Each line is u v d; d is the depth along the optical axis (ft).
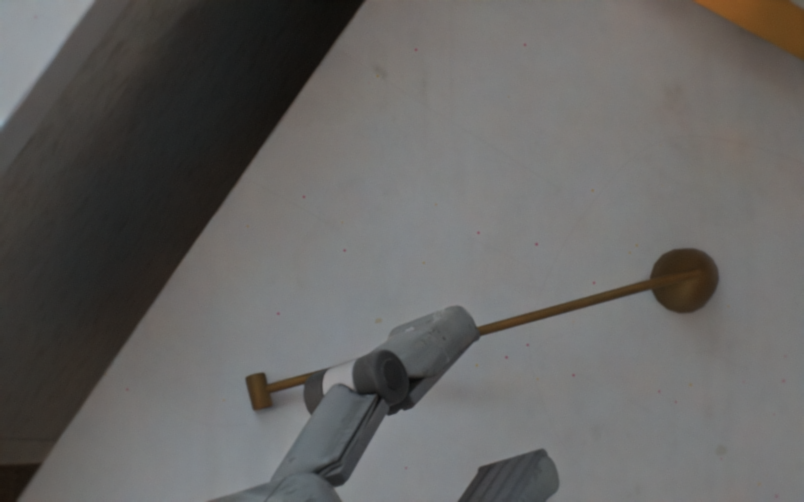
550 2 1.645
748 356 1.590
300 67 2.467
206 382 1.571
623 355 1.587
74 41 1.307
